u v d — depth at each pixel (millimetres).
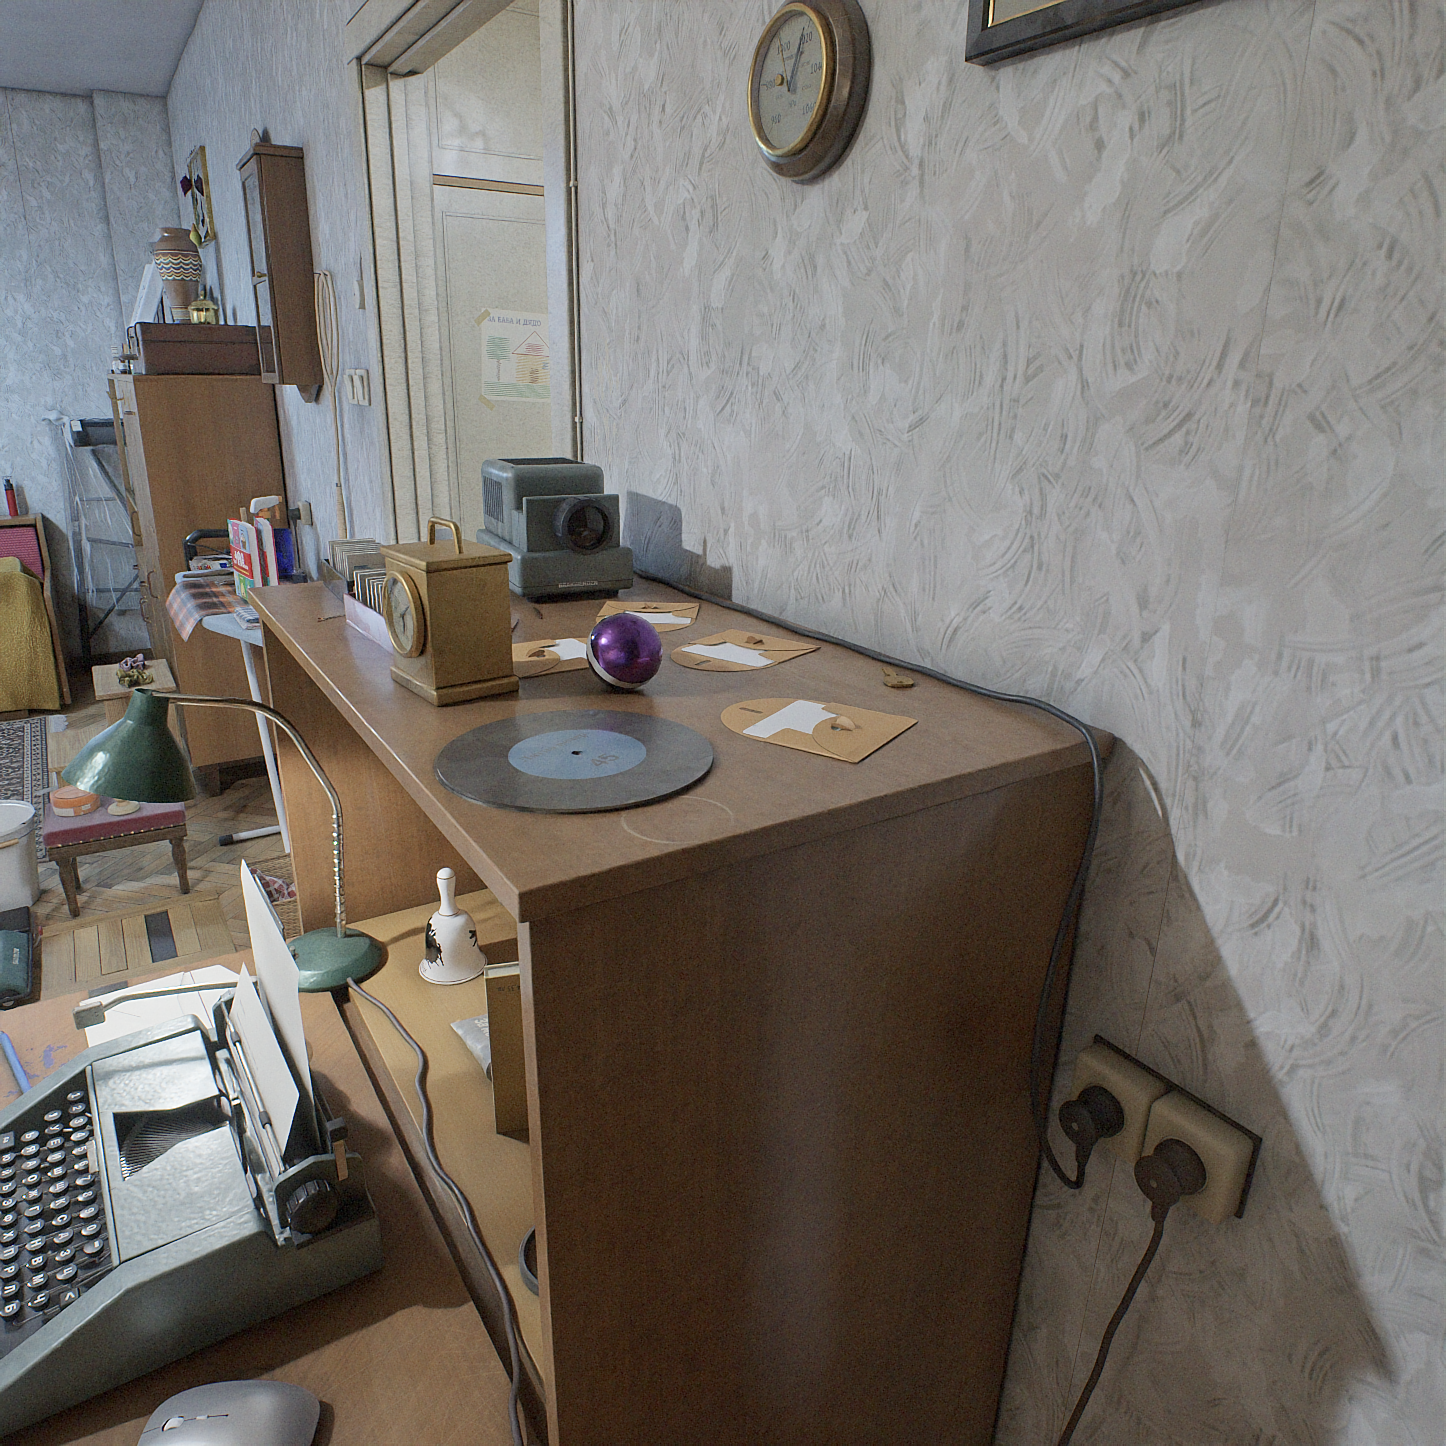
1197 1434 747
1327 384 556
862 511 907
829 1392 764
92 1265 757
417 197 2050
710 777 615
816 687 796
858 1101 677
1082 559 715
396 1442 651
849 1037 652
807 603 998
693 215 1058
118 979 2432
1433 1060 564
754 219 971
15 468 4627
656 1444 666
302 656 878
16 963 2399
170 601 2809
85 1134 809
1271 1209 667
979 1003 722
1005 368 745
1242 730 633
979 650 813
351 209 2146
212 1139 791
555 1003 516
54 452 4693
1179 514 646
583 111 1221
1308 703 594
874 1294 758
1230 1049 676
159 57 3830
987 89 716
